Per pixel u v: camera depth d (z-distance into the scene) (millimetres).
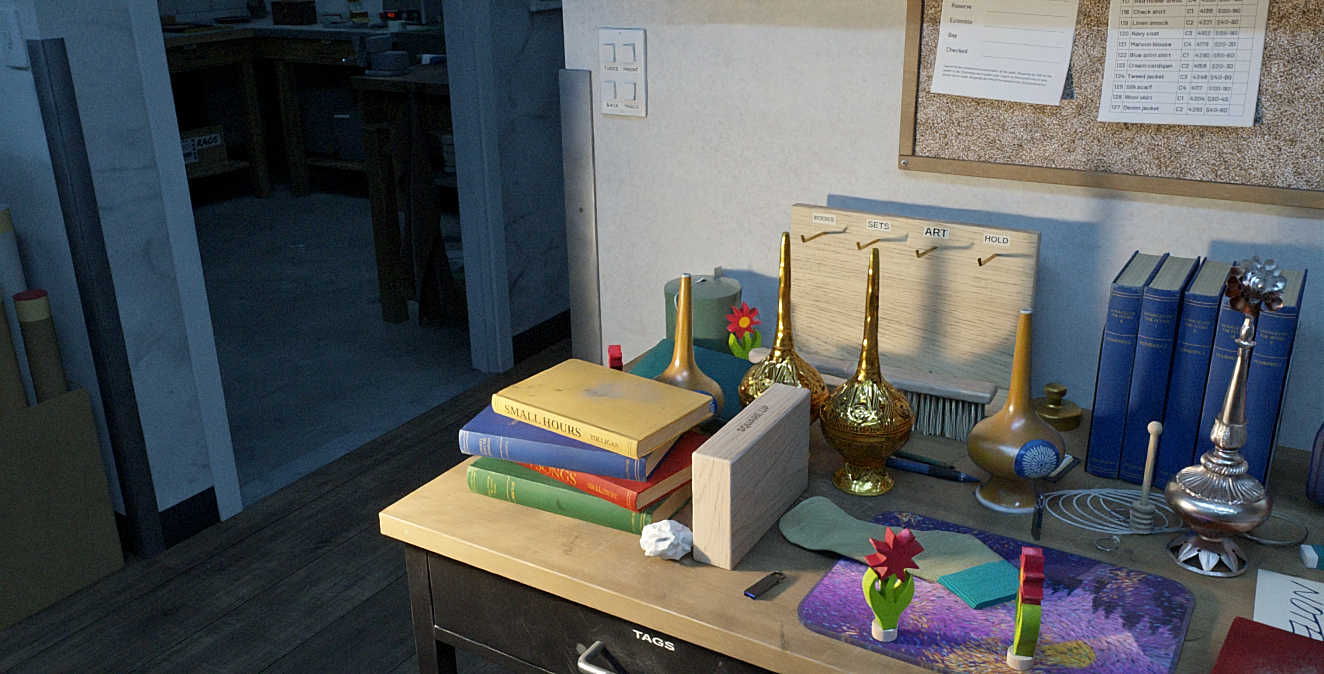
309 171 6237
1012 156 1298
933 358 1367
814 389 1171
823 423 1129
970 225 1294
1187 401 1089
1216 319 1065
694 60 1491
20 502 2425
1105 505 1109
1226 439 961
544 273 3862
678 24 1487
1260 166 1165
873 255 1077
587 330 1727
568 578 1017
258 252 5193
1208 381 1077
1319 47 1105
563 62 3749
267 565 2658
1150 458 1031
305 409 3503
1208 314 1055
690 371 1205
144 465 2642
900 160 1366
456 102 3459
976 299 1314
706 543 1021
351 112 6054
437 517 1124
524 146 3650
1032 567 842
